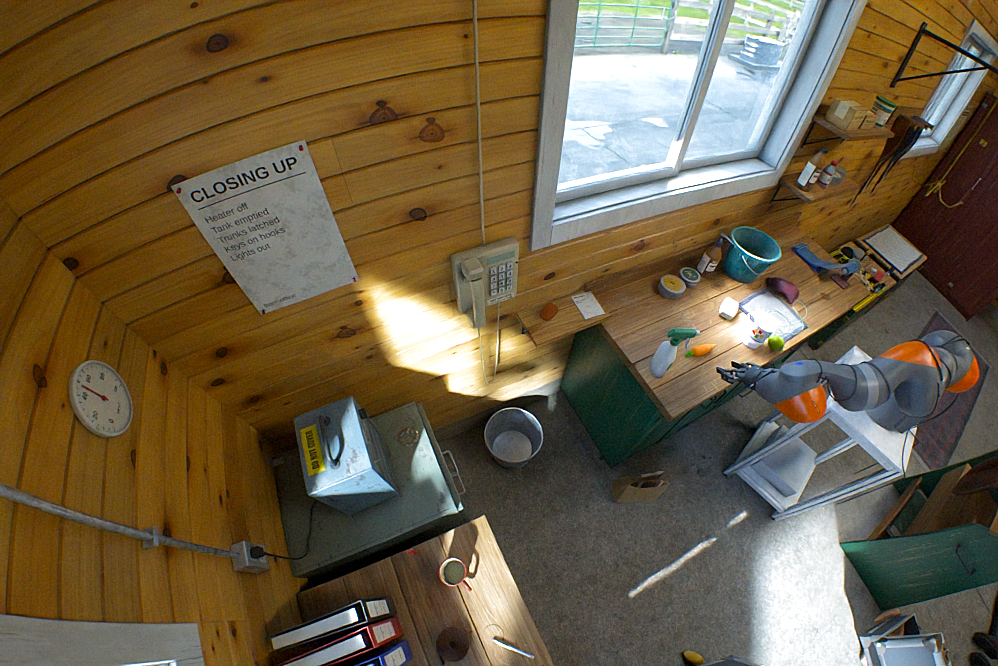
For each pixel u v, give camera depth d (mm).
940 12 929
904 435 1150
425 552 1125
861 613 1478
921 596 1225
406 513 1203
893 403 1114
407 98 673
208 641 594
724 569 1695
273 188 684
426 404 1686
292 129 620
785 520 1816
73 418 497
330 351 1142
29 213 449
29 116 351
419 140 755
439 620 1011
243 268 784
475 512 1891
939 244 2778
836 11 871
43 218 470
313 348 1097
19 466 354
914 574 1263
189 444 839
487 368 1675
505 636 988
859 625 1444
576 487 1966
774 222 1769
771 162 1411
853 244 2490
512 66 704
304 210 754
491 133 813
